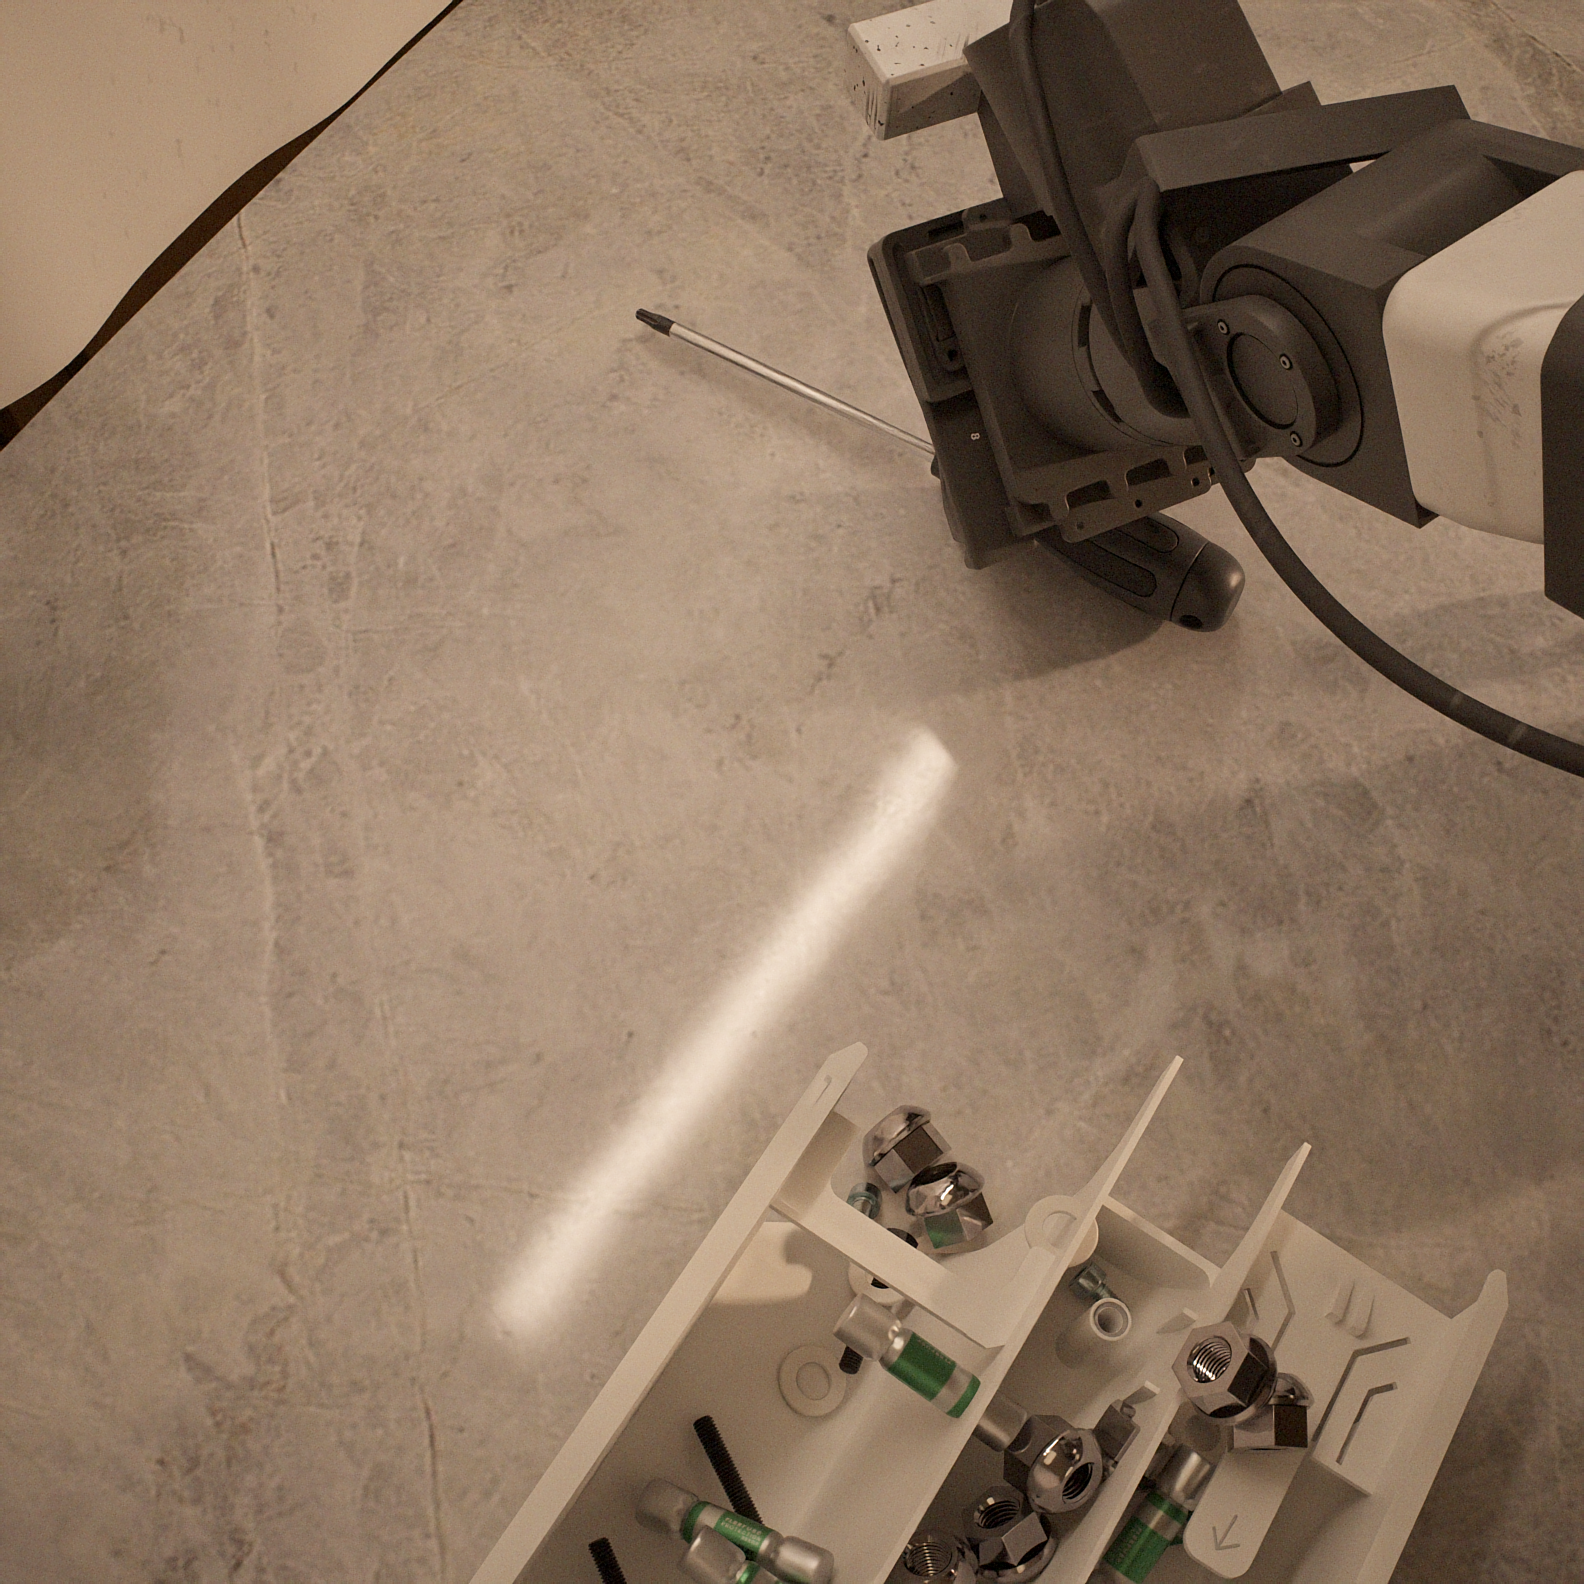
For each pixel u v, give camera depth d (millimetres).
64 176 684
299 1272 594
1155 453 593
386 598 688
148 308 744
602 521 699
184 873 648
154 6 677
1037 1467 499
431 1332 586
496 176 766
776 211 755
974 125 771
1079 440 574
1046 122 452
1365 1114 608
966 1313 516
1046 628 679
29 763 665
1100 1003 625
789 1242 578
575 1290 591
